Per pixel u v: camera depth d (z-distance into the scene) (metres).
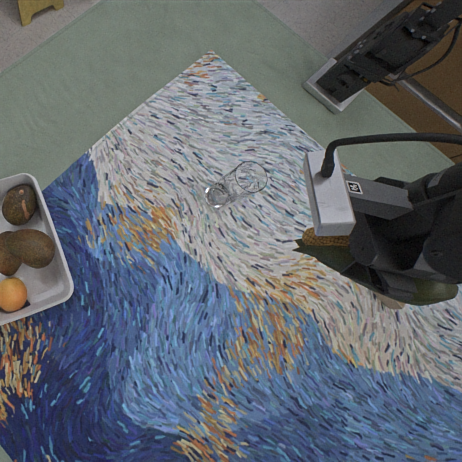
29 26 1.668
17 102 0.710
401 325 0.628
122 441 0.557
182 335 0.606
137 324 0.607
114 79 0.735
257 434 0.571
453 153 1.085
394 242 0.287
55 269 0.624
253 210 0.672
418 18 0.540
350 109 0.743
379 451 0.573
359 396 0.594
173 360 0.595
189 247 0.647
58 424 0.561
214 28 0.782
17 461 0.545
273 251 0.653
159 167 0.687
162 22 0.780
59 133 0.697
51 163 0.679
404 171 0.710
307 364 0.603
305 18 1.758
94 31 0.765
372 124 0.736
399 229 0.278
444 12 0.504
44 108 0.710
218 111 0.726
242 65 0.759
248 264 0.644
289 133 0.720
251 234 0.660
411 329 0.627
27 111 0.706
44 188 0.665
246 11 0.799
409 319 0.632
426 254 0.223
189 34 0.774
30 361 0.583
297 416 0.581
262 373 0.596
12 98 0.712
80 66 0.740
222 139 0.709
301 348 0.610
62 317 0.605
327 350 0.611
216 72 0.751
